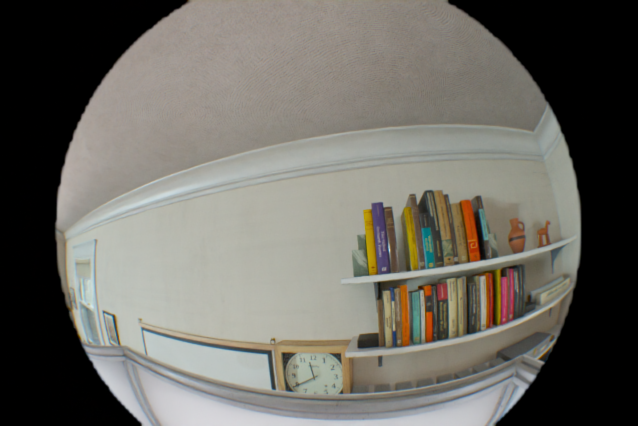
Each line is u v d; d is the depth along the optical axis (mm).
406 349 685
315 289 1049
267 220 1161
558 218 798
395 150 1057
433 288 721
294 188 1163
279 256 1113
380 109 866
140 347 1217
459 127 917
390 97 791
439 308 707
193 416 431
